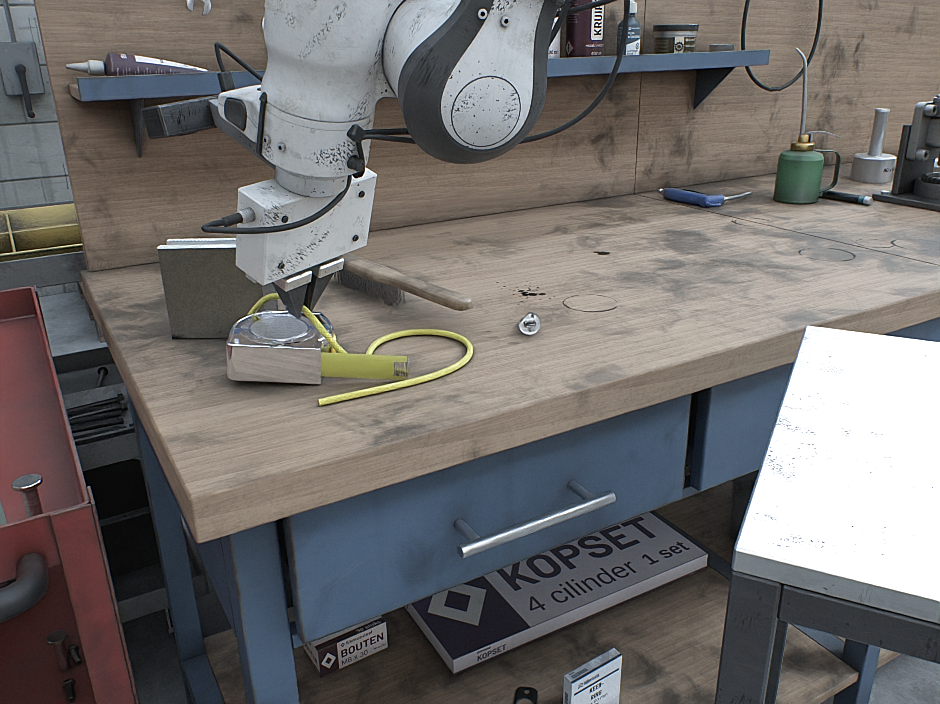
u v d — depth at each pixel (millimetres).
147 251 1152
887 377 647
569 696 1182
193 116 684
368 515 680
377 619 1369
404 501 694
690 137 1605
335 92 584
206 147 1148
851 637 429
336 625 699
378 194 1304
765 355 852
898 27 1816
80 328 3515
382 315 931
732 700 476
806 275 1049
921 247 1168
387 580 713
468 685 1300
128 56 999
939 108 1394
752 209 1427
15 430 864
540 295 990
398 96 557
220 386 752
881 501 480
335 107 589
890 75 1855
